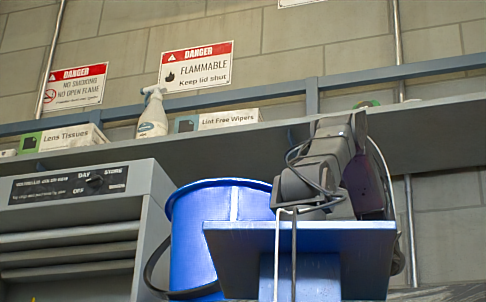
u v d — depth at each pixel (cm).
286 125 191.9
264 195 145.3
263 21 257.3
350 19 246.1
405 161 203.1
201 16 267.4
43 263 207.9
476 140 193.0
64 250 196.2
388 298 114.8
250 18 259.8
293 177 108.8
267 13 258.6
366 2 247.7
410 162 203.4
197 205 145.0
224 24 262.1
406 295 114.1
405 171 207.4
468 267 193.3
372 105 193.6
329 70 238.3
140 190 173.1
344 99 231.0
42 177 184.0
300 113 233.4
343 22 246.4
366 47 238.4
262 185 145.6
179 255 143.3
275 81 242.6
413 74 220.5
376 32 240.2
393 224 92.3
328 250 97.9
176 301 139.2
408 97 224.4
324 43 244.4
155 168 176.7
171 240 149.2
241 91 236.3
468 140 193.2
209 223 95.1
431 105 181.8
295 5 256.3
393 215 152.1
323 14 250.7
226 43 257.0
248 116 206.3
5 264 209.9
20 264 209.4
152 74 260.5
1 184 187.0
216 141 199.8
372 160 143.8
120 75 264.9
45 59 280.8
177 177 216.6
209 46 258.7
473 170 206.3
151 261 153.5
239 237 96.1
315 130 133.7
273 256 98.9
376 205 146.9
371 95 228.7
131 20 277.3
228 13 264.2
